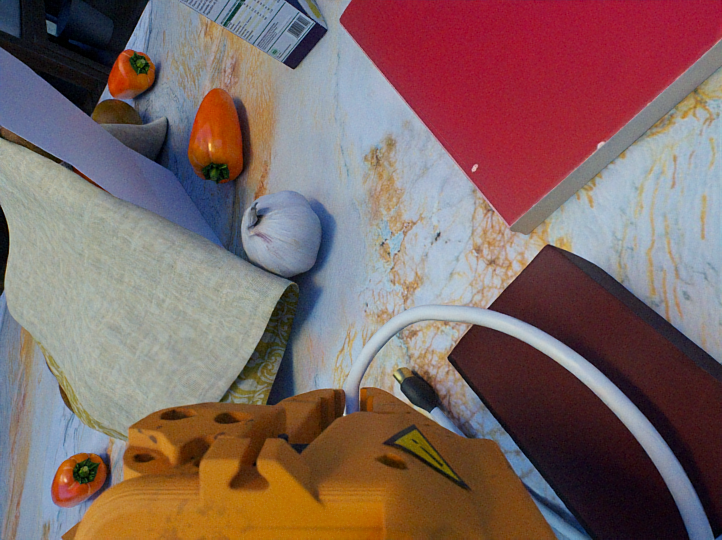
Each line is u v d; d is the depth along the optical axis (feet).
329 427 0.257
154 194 1.144
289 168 1.040
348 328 0.841
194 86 1.435
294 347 0.930
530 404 0.441
